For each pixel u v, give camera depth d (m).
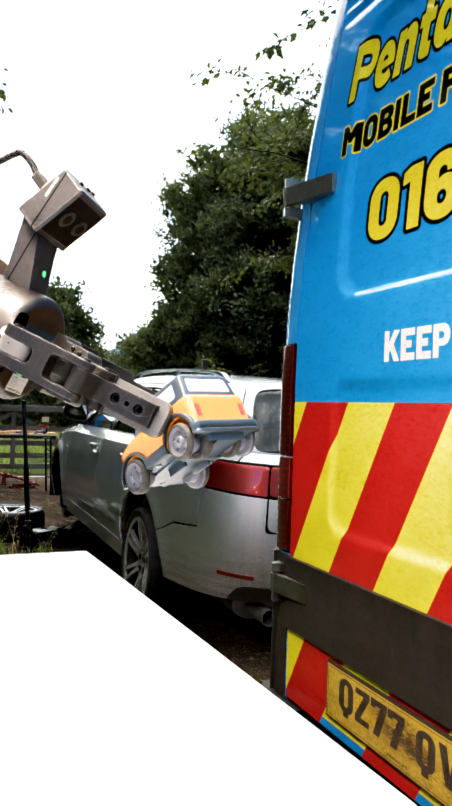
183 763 0.657
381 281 1.543
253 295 26.829
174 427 0.431
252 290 26.662
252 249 28.714
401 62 1.578
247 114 28.187
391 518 1.468
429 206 1.417
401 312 1.449
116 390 0.433
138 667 0.893
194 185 29.169
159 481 0.478
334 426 1.675
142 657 0.929
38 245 0.500
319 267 1.769
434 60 1.465
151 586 4.039
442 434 1.334
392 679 1.415
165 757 0.667
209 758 0.668
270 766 0.657
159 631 1.038
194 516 3.675
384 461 1.497
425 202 1.430
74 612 1.120
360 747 1.527
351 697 1.548
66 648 0.954
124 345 30.575
